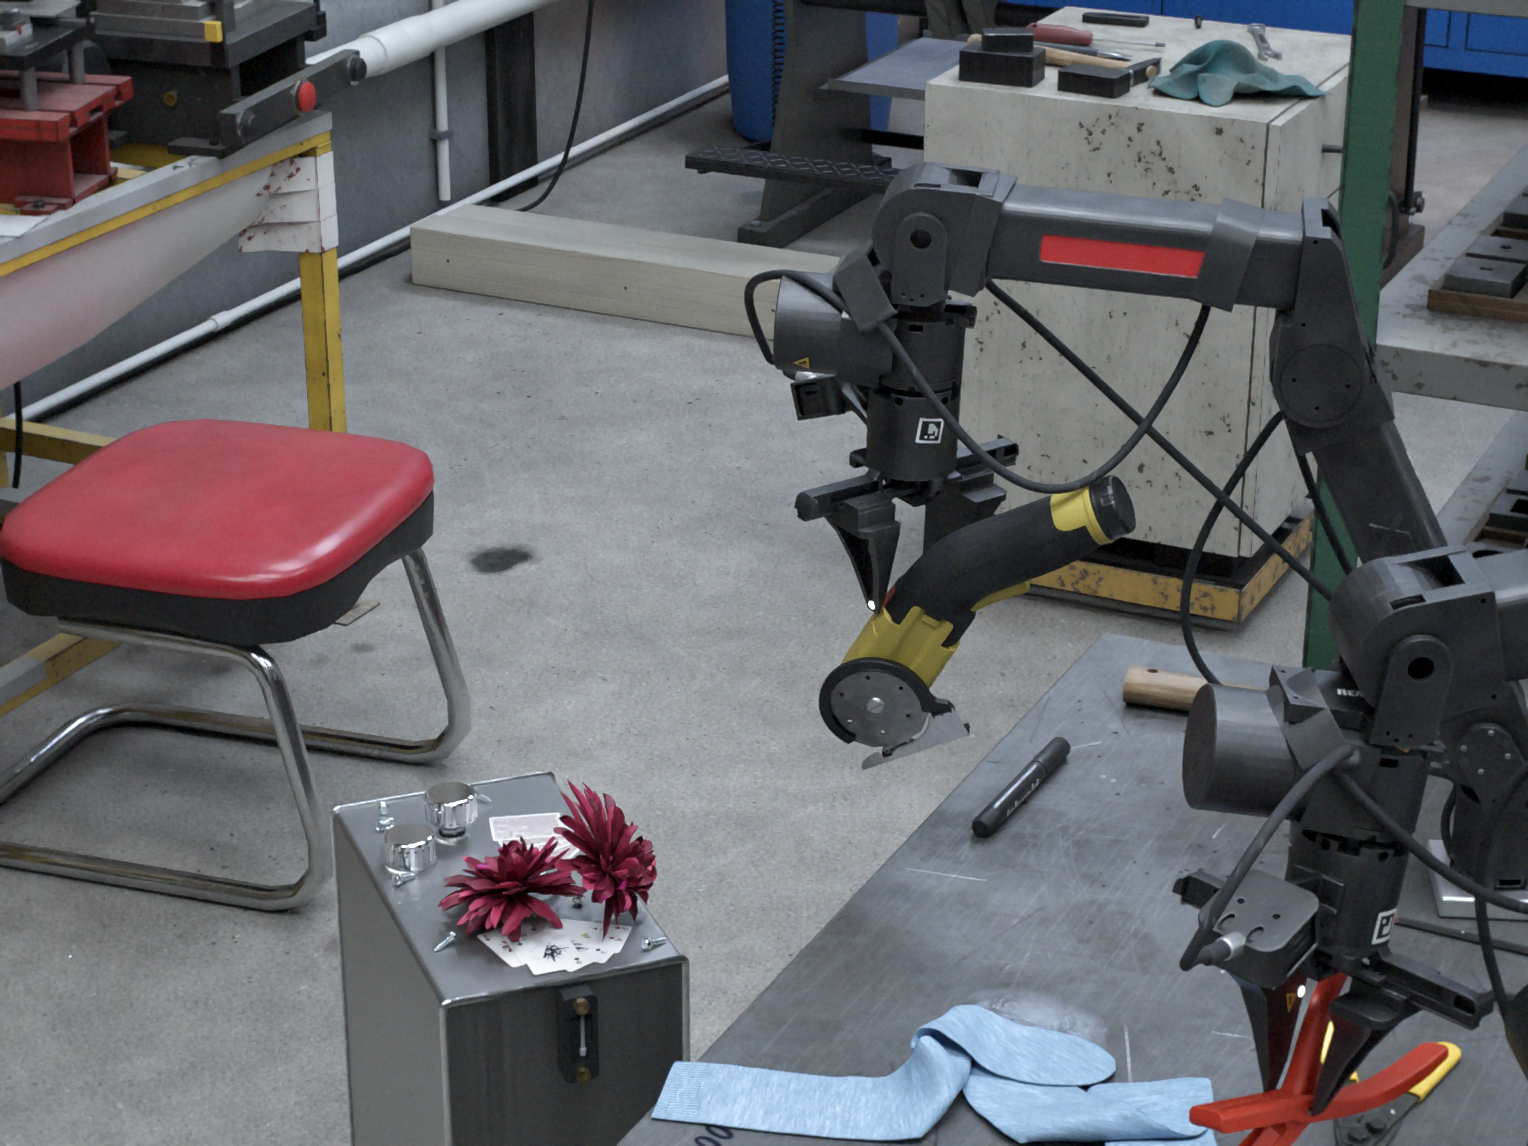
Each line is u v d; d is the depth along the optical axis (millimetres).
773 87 6215
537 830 2719
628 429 5214
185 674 4286
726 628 4437
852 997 1834
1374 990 1492
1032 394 4379
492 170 6496
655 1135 1696
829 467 5047
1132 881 1969
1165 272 1804
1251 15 7303
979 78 4277
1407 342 2198
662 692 4234
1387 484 1834
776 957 3560
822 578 4611
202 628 3506
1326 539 2264
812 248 6205
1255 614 4488
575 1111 2530
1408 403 5344
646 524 4812
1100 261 1807
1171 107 4154
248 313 5780
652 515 4847
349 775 3995
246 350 5599
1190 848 2011
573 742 4087
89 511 3619
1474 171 6760
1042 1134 1682
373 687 4247
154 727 4127
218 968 3534
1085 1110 1692
